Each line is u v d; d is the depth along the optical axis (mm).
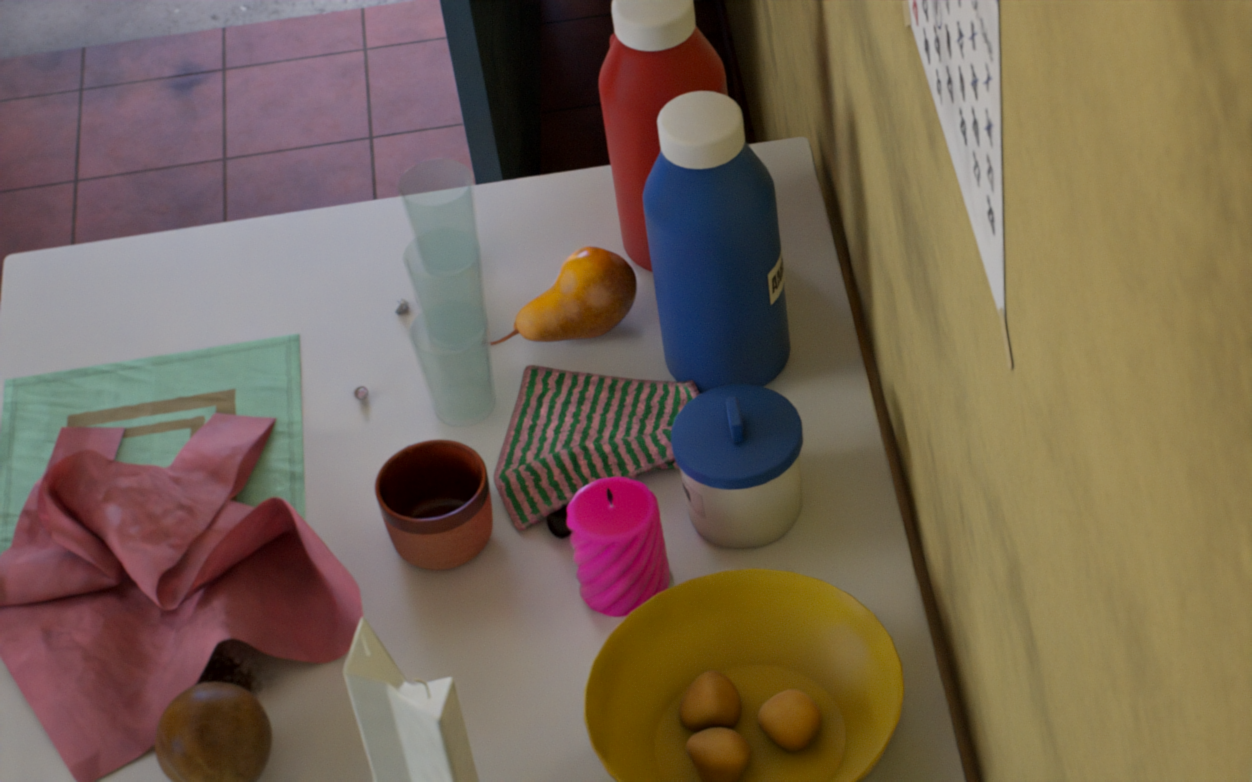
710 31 3891
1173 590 1157
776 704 2044
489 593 2186
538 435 2305
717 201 2193
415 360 2381
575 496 2139
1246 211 919
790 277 2442
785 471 2169
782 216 2501
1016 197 1421
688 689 2069
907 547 2208
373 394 2353
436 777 1912
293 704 2112
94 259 2490
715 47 3864
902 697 2015
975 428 1744
